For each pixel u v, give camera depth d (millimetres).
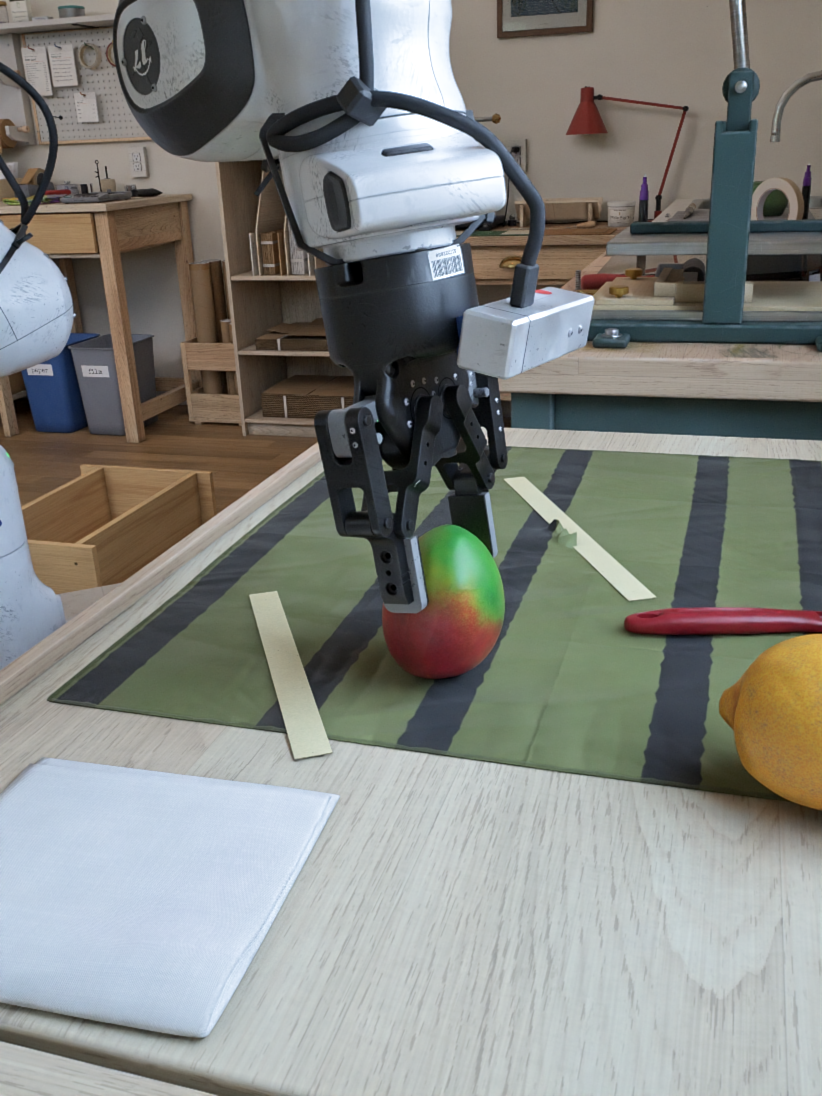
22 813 449
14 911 389
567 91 3754
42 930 376
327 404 4034
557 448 954
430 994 352
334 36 429
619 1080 317
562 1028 336
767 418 1051
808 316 1064
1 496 853
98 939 369
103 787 465
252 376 4156
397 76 436
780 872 402
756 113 3602
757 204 2005
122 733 517
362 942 376
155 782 467
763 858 410
